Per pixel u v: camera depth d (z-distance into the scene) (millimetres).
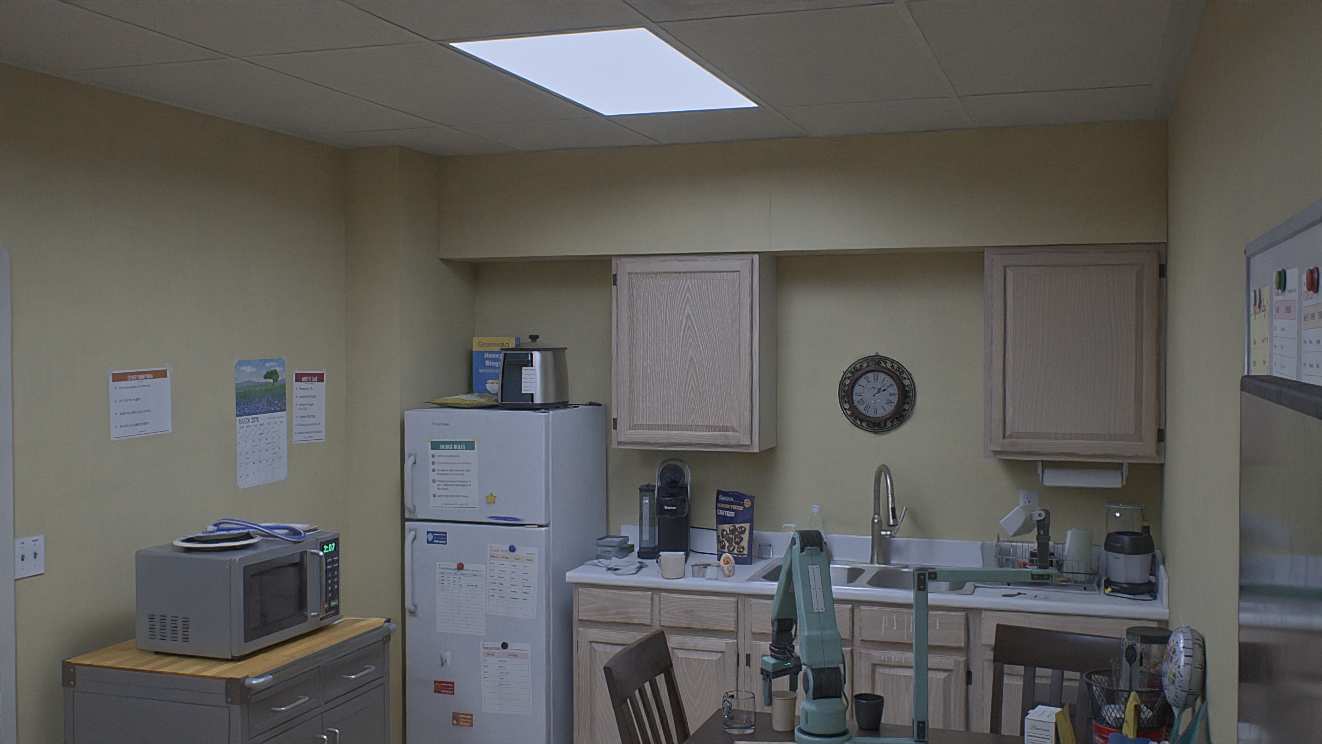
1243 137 2211
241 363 4614
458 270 5650
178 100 4183
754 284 5075
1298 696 648
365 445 5236
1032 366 4731
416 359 5306
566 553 5158
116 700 3685
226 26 3192
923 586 3062
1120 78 3847
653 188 5167
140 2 2964
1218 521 2615
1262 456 794
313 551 4015
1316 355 1370
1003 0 2957
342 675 4039
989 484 5105
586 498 5357
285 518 4872
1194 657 2880
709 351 5119
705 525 5480
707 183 5096
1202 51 3091
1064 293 4690
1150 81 3892
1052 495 5031
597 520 5477
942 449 5160
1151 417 4604
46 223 3755
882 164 4877
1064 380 4696
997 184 4746
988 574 3061
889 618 4611
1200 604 3046
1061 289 4693
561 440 5102
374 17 3095
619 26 3189
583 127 4731
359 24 3174
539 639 4967
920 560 5175
